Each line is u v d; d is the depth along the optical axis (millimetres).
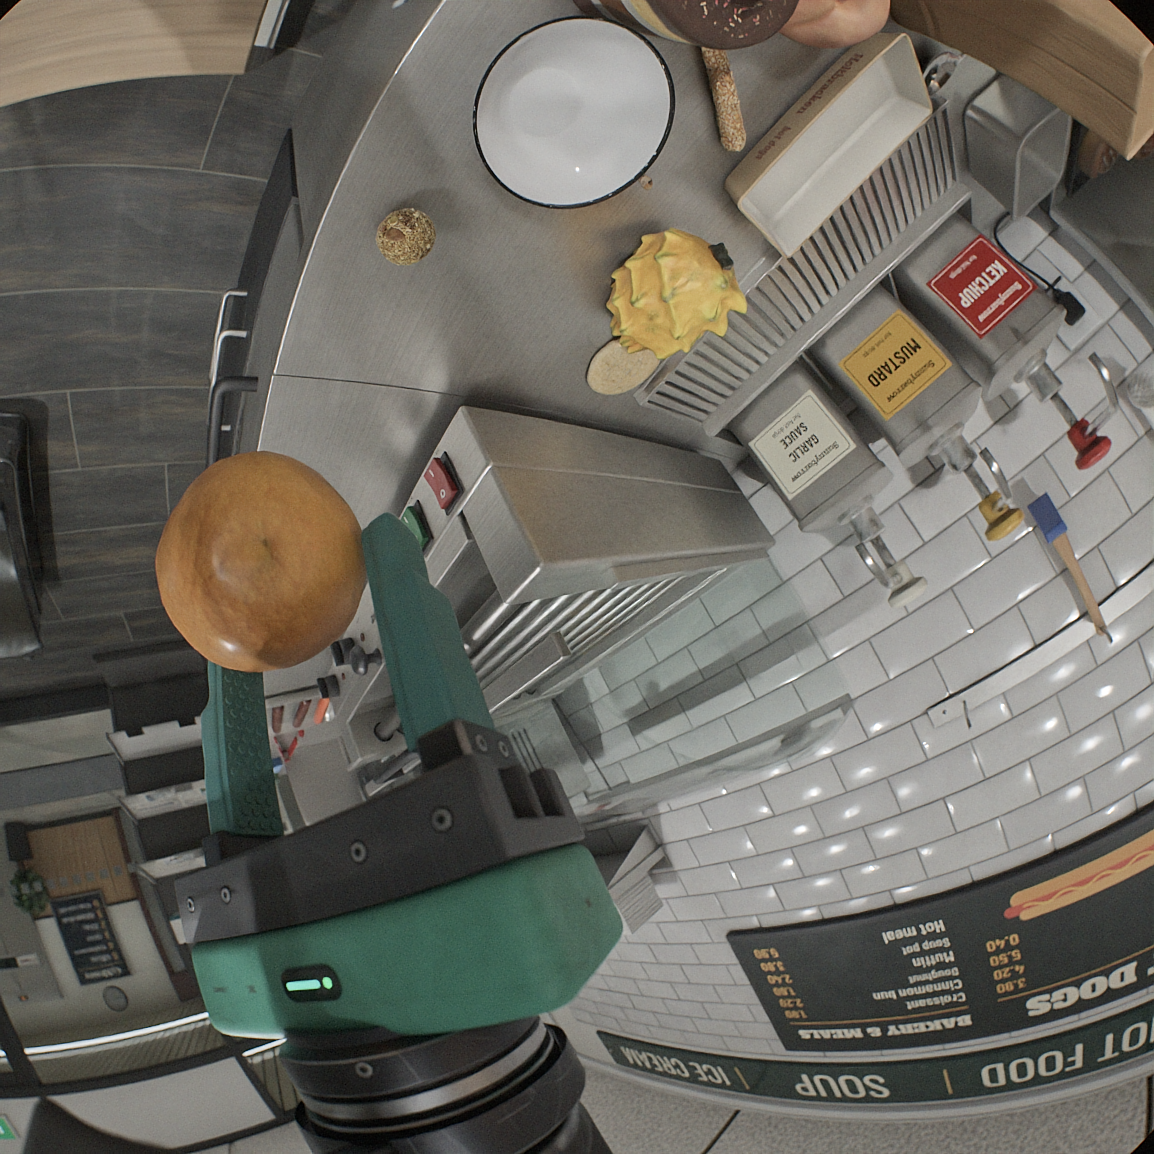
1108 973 210
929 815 538
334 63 282
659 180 225
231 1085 992
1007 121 135
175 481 1160
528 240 240
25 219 284
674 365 403
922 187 249
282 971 64
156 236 554
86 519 1010
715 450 645
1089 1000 217
